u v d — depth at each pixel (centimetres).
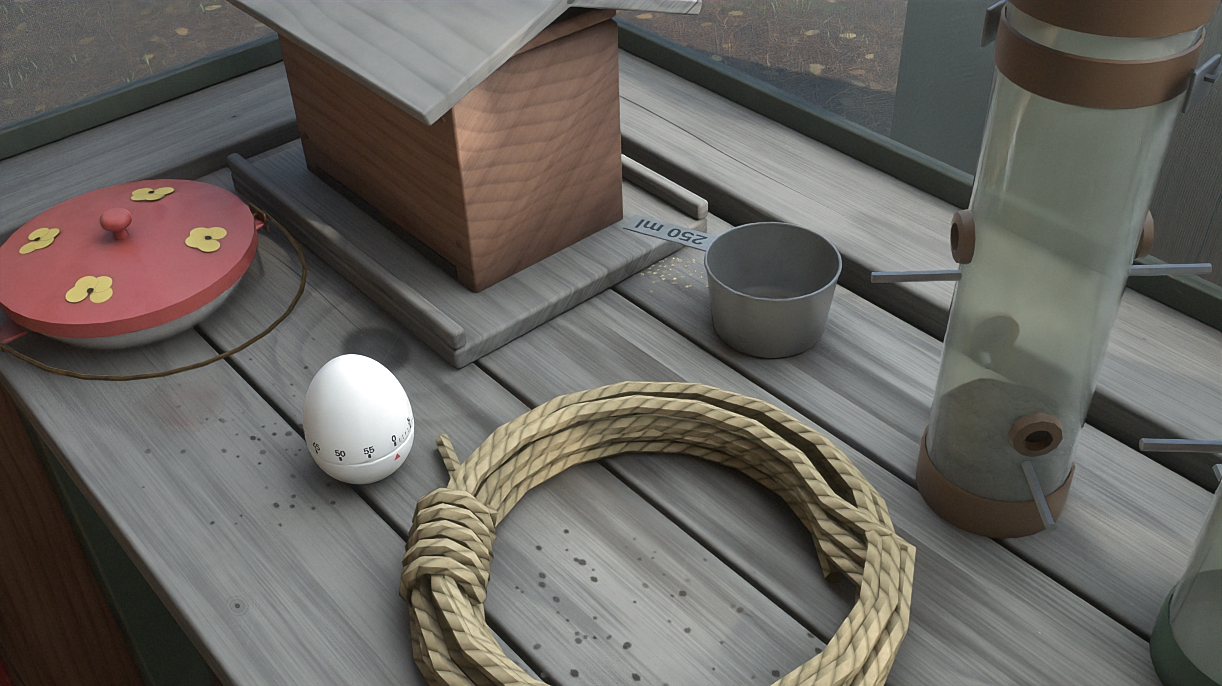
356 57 68.9
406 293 76.0
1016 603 59.4
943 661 56.8
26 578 113.1
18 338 78.6
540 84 73.3
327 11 72.6
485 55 65.4
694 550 62.7
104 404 73.2
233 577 62.2
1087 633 57.8
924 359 74.1
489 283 78.5
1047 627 58.2
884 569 56.5
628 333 77.0
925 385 72.2
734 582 60.9
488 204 75.1
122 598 100.1
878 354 74.6
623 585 61.0
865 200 84.7
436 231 78.5
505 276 79.2
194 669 109.7
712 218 87.1
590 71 75.6
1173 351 70.9
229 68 102.1
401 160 77.8
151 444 70.3
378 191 82.8
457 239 76.6
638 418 66.6
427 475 67.6
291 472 68.1
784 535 63.3
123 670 126.8
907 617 54.8
